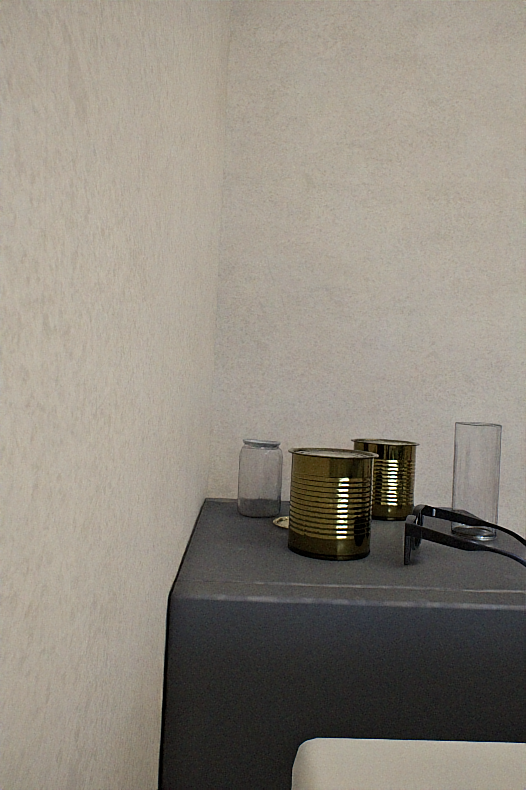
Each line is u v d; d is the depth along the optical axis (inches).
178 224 18.10
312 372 43.82
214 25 28.63
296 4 43.97
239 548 26.17
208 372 37.28
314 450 28.41
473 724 20.22
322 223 43.93
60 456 7.28
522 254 44.48
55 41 6.40
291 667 20.00
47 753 7.33
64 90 6.77
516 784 9.21
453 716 20.20
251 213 43.74
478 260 44.35
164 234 15.24
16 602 6.04
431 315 44.18
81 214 7.69
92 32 7.80
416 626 20.17
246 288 43.68
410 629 20.16
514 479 44.33
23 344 5.89
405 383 44.07
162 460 16.98
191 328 24.11
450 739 20.19
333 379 43.87
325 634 20.05
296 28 43.96
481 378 44.29
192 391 26.04
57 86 6.53
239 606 19.95
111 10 8.74
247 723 19.93
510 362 44.38
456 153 44.34
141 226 11.97
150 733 17.21
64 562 7.67
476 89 44.44
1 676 5.73
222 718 19.90
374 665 20.11
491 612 20.27
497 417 44.31
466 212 44.34
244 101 43.78
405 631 20.16
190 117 20.01
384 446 33.75
